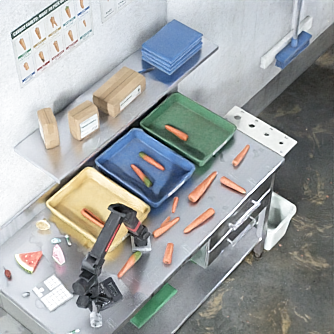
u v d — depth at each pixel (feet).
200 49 12.759
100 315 11.648
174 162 13.482
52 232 12.662
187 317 14.196
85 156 11.437
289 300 15.220
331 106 18.230
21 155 11.499
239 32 15.278
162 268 12.260
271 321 14.953
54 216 12.848
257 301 15.208
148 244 12.456
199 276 14.680
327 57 19.189
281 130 17.796
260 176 13.331
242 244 15.099
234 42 15.330
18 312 12.168
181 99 14.229
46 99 11.604
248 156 13.590
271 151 13.655
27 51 10.712
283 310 15.091
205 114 14.041
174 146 13.467
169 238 12.590
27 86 11.108
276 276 15.538
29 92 11.212
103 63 12.262
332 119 17.991
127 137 13.661
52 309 11.810
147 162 13.498
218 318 14.992
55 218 12.824
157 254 12.412
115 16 11.876
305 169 17.130
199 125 13.996
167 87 12.256
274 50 16.719
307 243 15.995
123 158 13.551
